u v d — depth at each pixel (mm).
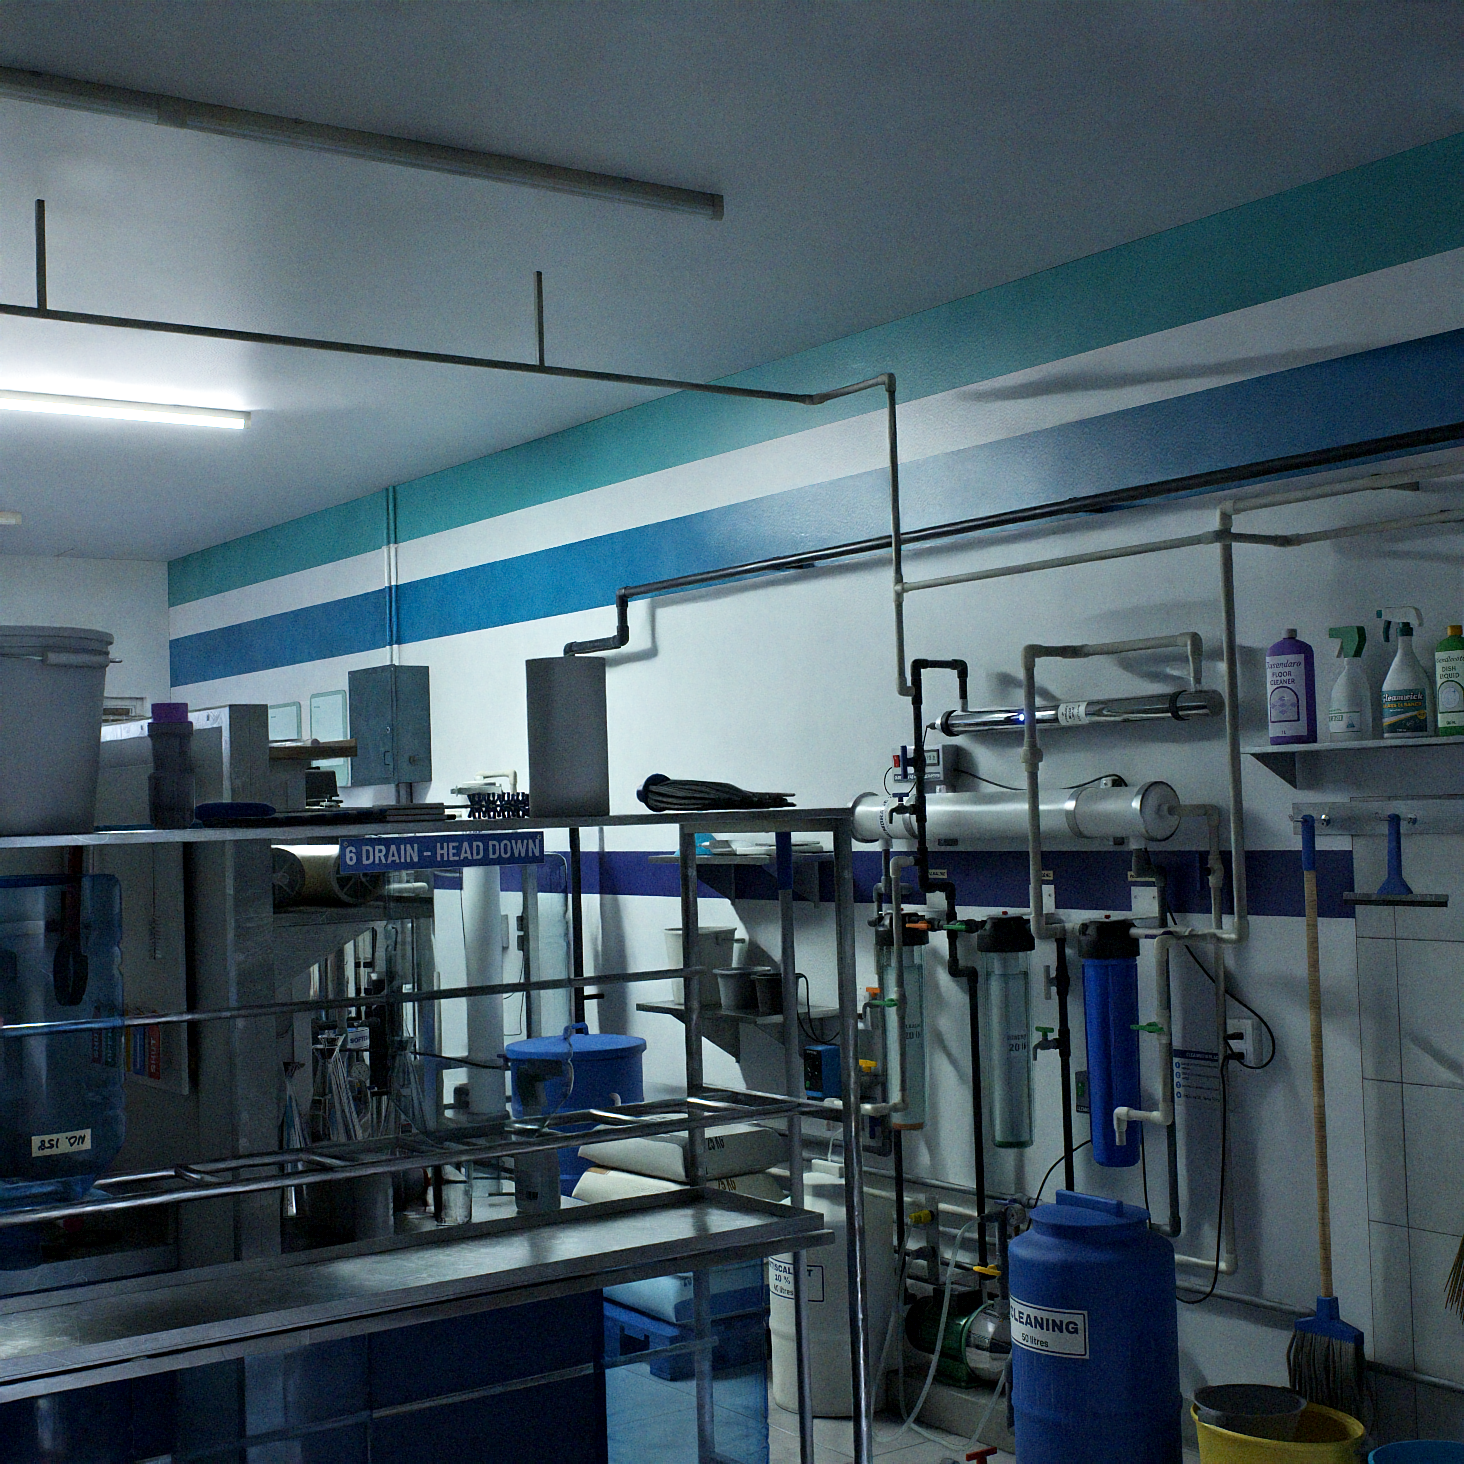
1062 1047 4959
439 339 5643
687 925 3414
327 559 8648
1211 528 4673
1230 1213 4599
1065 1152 4962
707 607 6336
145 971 3306
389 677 7817
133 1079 3356
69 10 3290
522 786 7290
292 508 8615
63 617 9905
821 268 5024
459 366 5991
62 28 3362
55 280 4908
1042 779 5129
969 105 3877
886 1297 5123
